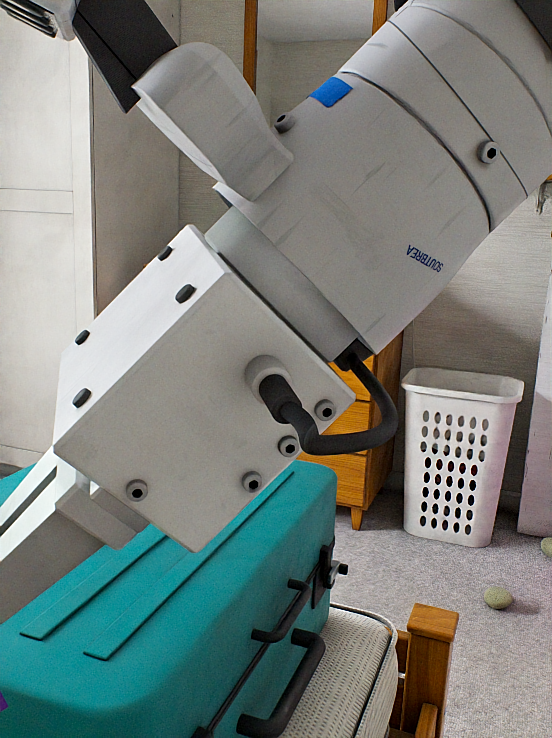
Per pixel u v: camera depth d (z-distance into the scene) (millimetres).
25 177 2339
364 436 173
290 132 202
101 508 208
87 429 190
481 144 192
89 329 251
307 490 856
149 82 166
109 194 2345
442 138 191
